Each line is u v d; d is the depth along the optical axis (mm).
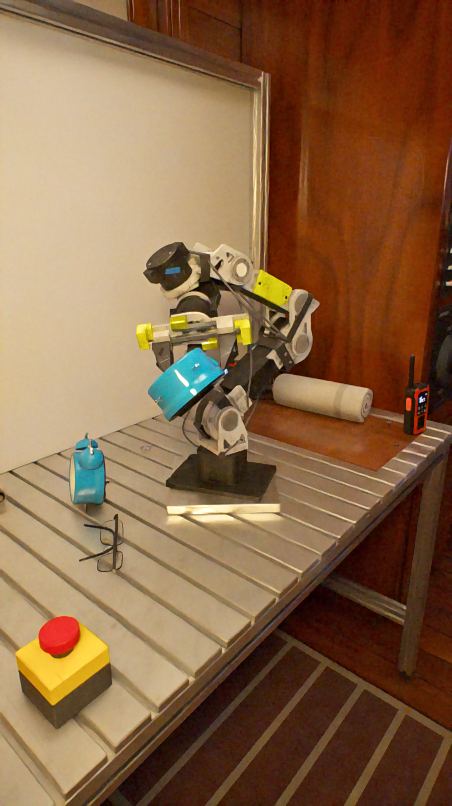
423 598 1355
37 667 492
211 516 844
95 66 966
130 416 1224
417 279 1261
